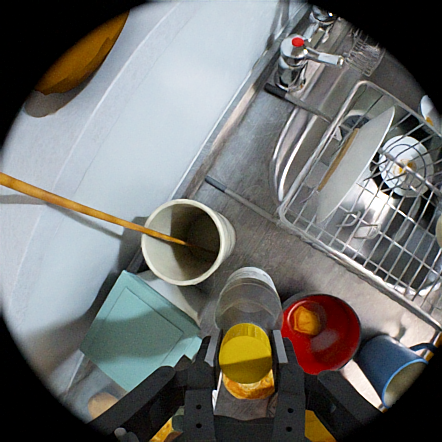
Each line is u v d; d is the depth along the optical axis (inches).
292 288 12.54
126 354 8.95
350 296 12.10
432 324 9.47
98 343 9.14
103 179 6.90
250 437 2.75
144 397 3.49
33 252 5.51
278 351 4.83
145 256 7.85
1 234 5.38
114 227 9.06
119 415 3.03
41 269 6.34
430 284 11.58
